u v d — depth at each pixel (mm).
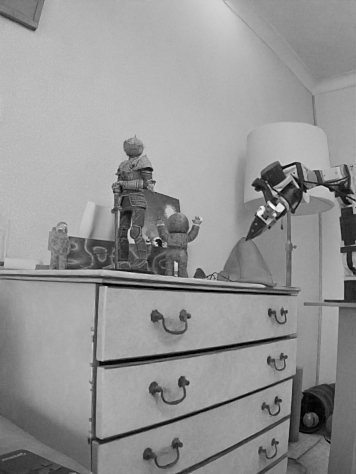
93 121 1155
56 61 1053
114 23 1239
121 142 1242
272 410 982
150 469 623
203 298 761
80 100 1119
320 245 2578
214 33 1742
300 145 1489
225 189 1702
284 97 2325
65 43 1078
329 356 2432
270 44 2233
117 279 595
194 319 735
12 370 746
